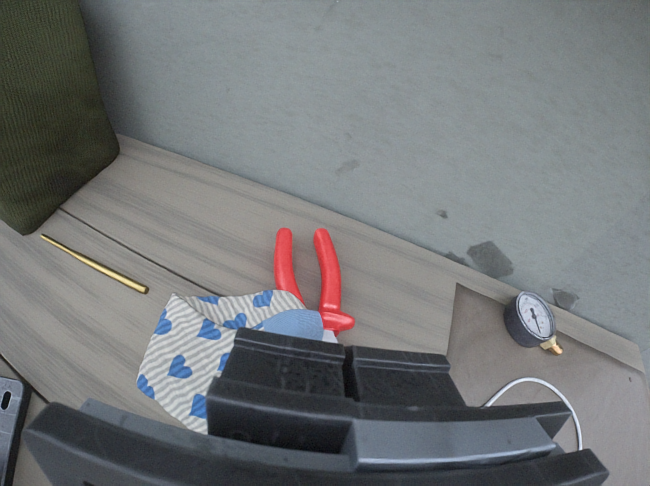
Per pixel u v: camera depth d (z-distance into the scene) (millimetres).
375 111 235
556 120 180
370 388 55
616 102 148
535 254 278
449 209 281
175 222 265
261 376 52
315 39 203
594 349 269
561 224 240
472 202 265
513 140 207
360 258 285
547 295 312
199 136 317
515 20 144
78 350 169
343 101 237
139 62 260
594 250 242
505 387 219
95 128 250
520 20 143
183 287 225
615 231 217
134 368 175
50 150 202
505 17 146
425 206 289
